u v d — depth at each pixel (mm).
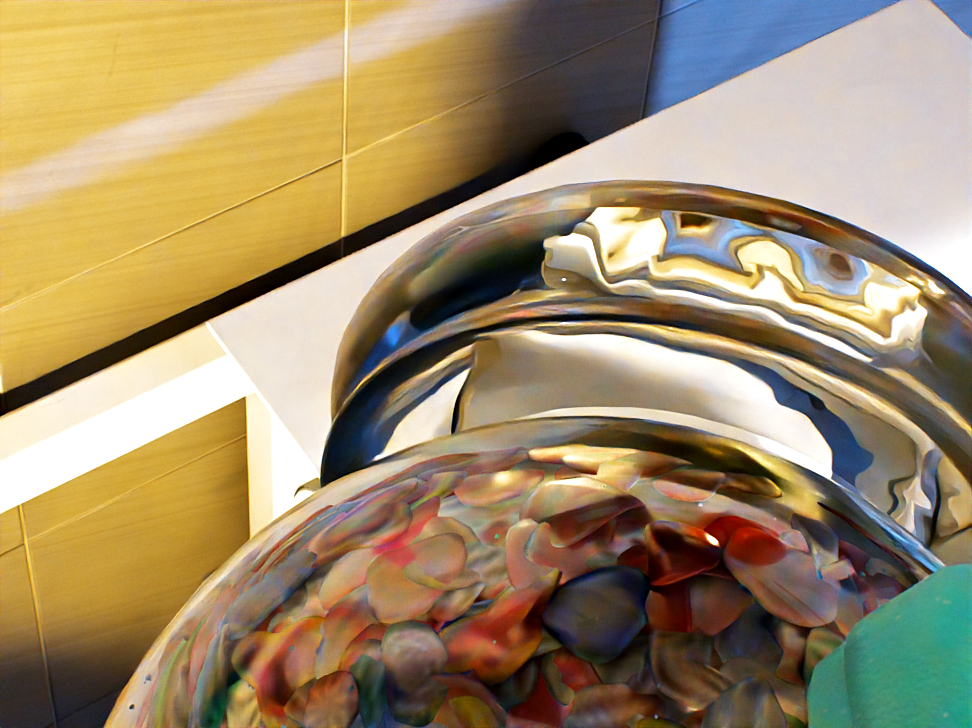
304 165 1845
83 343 1844
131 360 1844
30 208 1698
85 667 2190
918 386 181
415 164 1930
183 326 1904
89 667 2194
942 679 129
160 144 1730
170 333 1900
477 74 1891
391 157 1904
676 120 1393
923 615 133
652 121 1392
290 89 1770
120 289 1823
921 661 131
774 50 2122
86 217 1740
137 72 1661
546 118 1992
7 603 2041
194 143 1751
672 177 1366
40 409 1812
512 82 1930
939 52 1439
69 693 2207
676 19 1999
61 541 2021
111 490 2011
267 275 1920
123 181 1735
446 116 1908
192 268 1857
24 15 1561
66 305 1799
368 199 1927
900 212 1360
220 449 2063
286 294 1298
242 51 1709
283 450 1970
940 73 1429
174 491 2067
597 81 1997
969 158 1388
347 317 1291
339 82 1798
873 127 1399
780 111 1402
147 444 1993
